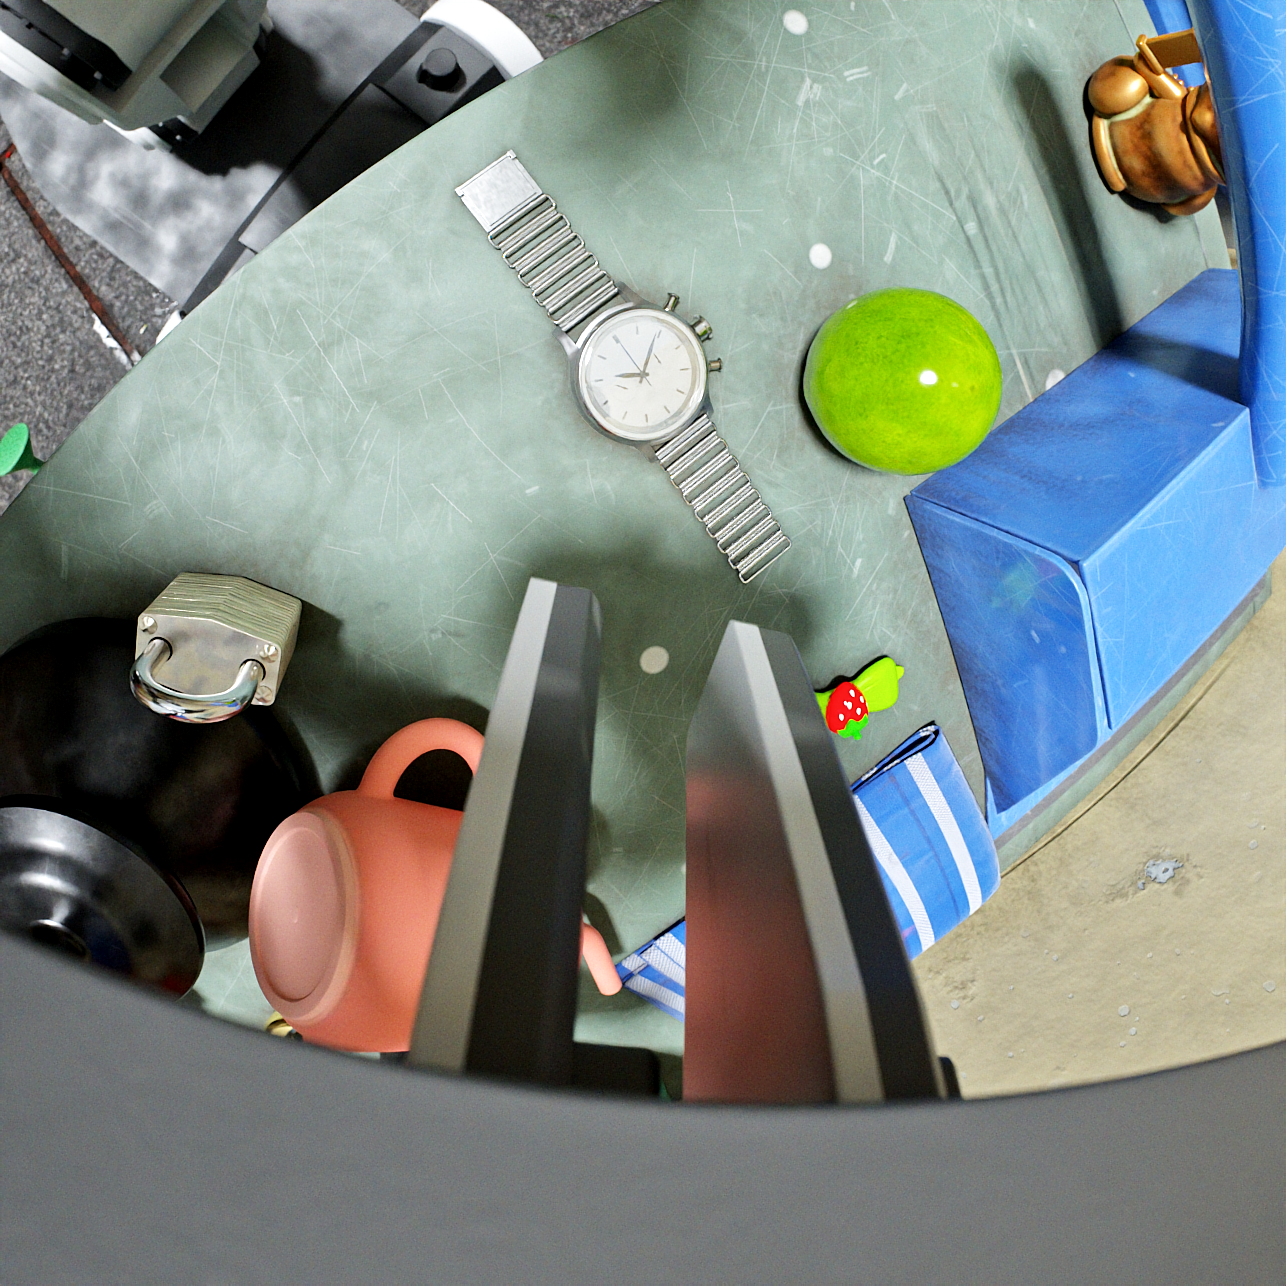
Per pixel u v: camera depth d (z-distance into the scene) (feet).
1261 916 0.808
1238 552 0.634
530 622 0.235
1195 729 1.116
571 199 0.588
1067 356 0.801
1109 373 0.756
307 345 0.570
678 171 0.603
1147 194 0.693
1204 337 0.696
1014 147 0.677
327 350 0.577
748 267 0.657
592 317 0.635
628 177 0.593
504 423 0.649
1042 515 0.635
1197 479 0.570
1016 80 0.644
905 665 0.897
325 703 0.695
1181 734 1.130
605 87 0.554
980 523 0.683
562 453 0.676
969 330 0.540
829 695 0.849
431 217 0.560
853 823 0.183
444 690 0.729
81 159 1.925
